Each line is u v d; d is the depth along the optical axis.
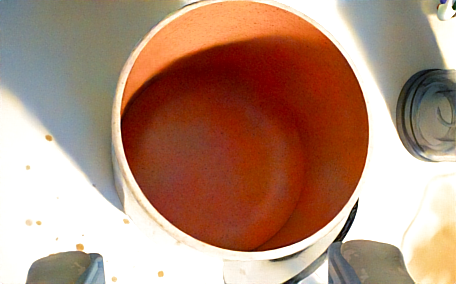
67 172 0.233
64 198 0.232
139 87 0.220
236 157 0.250
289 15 0.183
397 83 0.303
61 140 0.231
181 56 0.221
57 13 0.229
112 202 0.241
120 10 0.240
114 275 0.242
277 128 0.254
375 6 0.295
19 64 0.223
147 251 0.248
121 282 0.243
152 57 0.195
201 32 0.201
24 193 0.226
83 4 0.233
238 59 0.232
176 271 0.253
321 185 0.214
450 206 0.321
